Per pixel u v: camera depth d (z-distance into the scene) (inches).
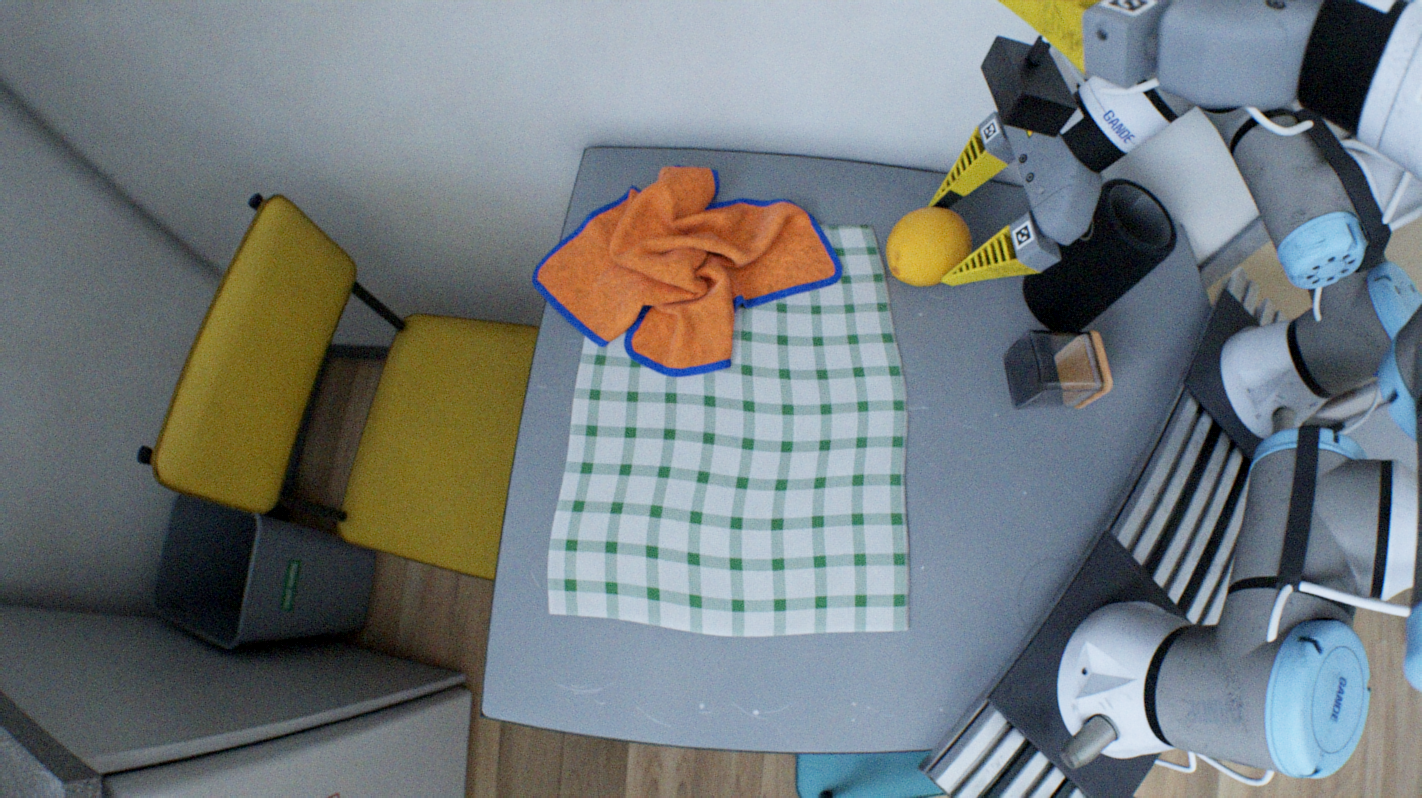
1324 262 8.42
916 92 19.18
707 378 19.25
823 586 16.73
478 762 38.16
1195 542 15.28
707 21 17.19
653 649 16.10
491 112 21.59
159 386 29.91
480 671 40.99
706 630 16.26
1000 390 19.09
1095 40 6.56
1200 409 17.37
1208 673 8.87
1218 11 4.87
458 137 23.00
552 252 21.19
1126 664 11.65
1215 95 5.72
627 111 21.59
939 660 15.82
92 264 22.85
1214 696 8.39
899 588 16.64
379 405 29.97
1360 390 36.01
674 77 19.76
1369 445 40.25
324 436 48.25
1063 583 16.54
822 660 15.94
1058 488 17.74
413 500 27.78
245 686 22.25
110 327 25.01
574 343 19.79
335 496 46.12
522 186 26.48
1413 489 6.39
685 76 19.69
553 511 17.64
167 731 13.59
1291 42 4.40
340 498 46.06
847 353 19.57
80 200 20.96
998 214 22.05
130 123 18.77
